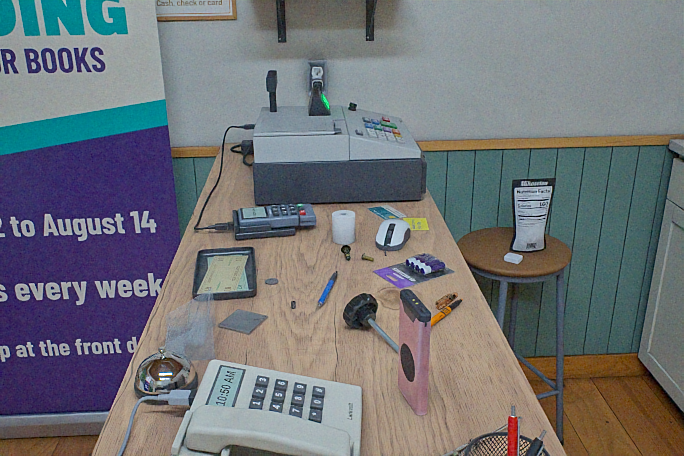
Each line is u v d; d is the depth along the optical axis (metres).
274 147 1.533
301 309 1.128
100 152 1.914
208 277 1.230
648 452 2.137
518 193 1.905
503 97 2.112
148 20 1.790
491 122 2.140
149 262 2.045
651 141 2.174
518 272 1.852
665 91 2.132
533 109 2.131
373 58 2.046
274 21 1.990
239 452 0.737
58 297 2.072
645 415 2.306
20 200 1.953
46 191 1.947
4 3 1.756
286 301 1.154
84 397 2.209
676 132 2.185
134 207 1.979
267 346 1.023
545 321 2.418
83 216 1.981
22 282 2.048
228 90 2.059
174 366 0.900
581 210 2.262
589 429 2.243
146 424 0.857
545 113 2.138
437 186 2.202
